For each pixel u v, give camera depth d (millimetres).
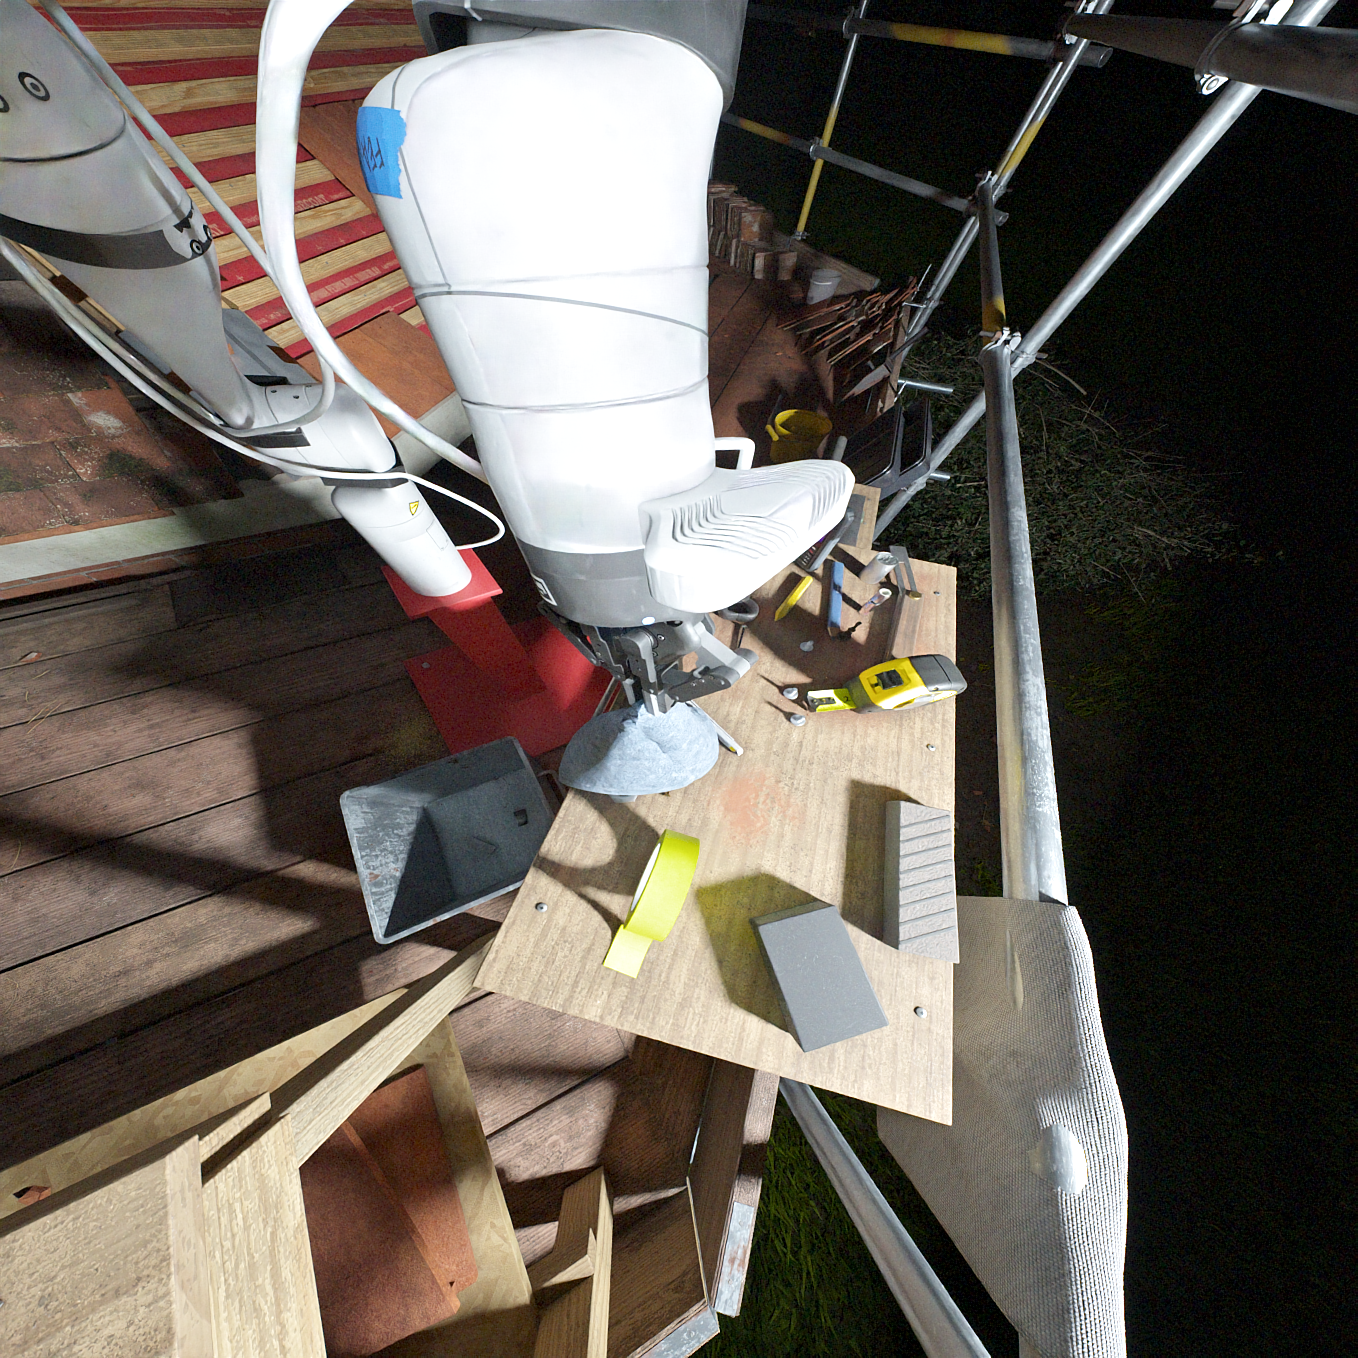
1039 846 431
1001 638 588
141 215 229
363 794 796
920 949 352
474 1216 566
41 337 876
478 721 1137
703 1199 656
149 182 225
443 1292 504
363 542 1467
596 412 105
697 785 435
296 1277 267
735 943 366
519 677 1042
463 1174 585
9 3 176
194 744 1070
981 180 1970
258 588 1333
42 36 184
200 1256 213
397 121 70
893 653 520
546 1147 745
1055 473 3372
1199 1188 2410
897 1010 349
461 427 1465
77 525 964
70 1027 786
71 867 917
